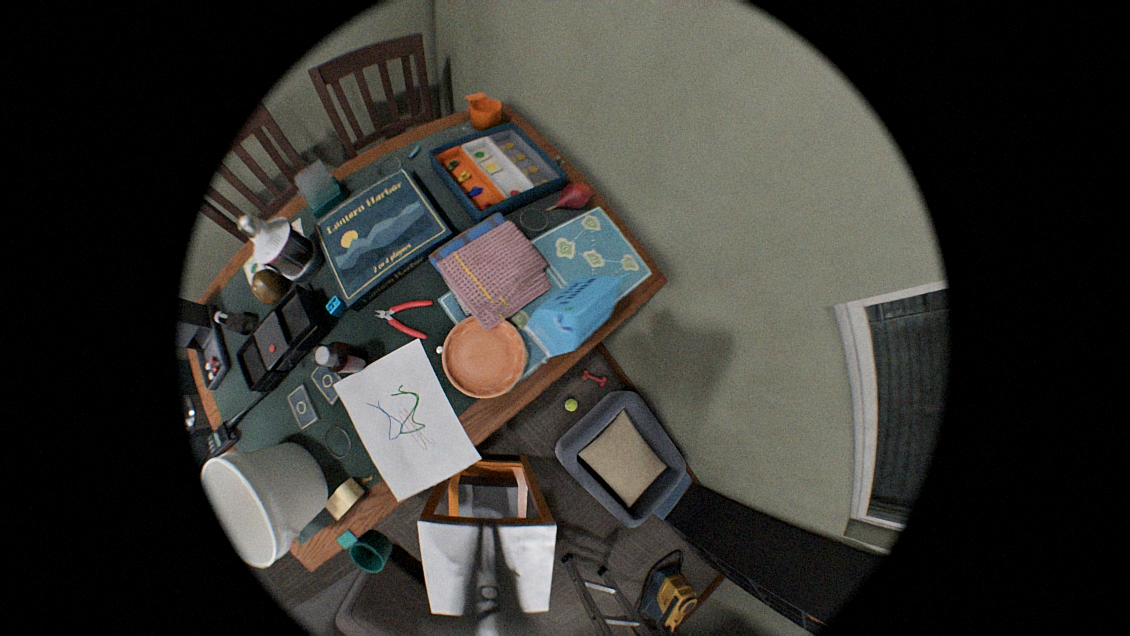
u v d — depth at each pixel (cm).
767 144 22.7
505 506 86.2
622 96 34.3
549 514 60.2
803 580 42.4
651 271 59.9
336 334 35.9
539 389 47.5
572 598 108.5
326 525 28.4
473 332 44.0
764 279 39.5
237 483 15.4
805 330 36.4
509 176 50.5
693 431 104.9
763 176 27.1
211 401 19.9
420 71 44.3
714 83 21.2
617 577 119.6
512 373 45.0
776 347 45.3
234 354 24.9
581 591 82.9
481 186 48.0
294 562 55.9
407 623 46.0
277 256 23.2
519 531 51.6
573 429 120.4
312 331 30.4
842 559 35.5
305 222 34.1
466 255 42.3
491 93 56.2
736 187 32.6
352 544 29.4
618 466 118.3
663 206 48.8
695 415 95.1
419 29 36.3
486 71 48.7
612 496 123.2
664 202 47.8
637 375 117.7
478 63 47.2
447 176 41.4
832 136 13.6
